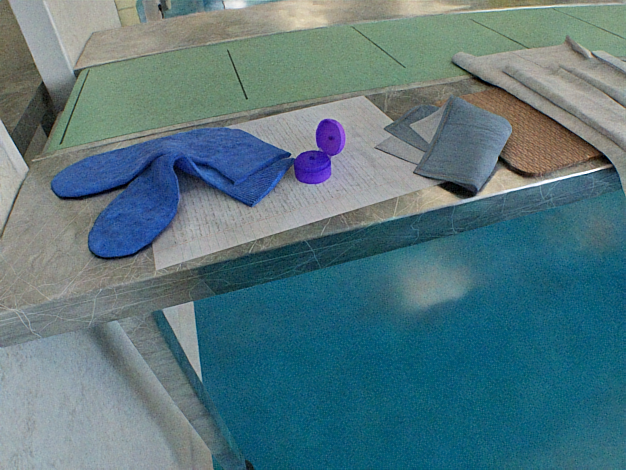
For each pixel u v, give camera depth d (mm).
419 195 382
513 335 1124
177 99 562
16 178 429
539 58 617
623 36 723
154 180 405
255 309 1234
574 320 1146
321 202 380
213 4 4029
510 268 1304
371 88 557
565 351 1076
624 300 1184
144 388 705
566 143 433
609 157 408
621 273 1261
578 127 440
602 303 1182
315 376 1067
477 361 1073
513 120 472
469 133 409
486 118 411
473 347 1105
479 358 1079
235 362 1106
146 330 440
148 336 448
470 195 379
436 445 922
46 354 409
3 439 302
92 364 518
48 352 414
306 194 389
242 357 1117
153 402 734
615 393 976
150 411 703
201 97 562
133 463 559
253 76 607
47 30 627
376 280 1295
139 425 629
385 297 1245
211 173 406
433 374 1054
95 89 613
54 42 642
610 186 433
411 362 1083
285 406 1011
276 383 1057
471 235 1422
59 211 390
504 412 967
